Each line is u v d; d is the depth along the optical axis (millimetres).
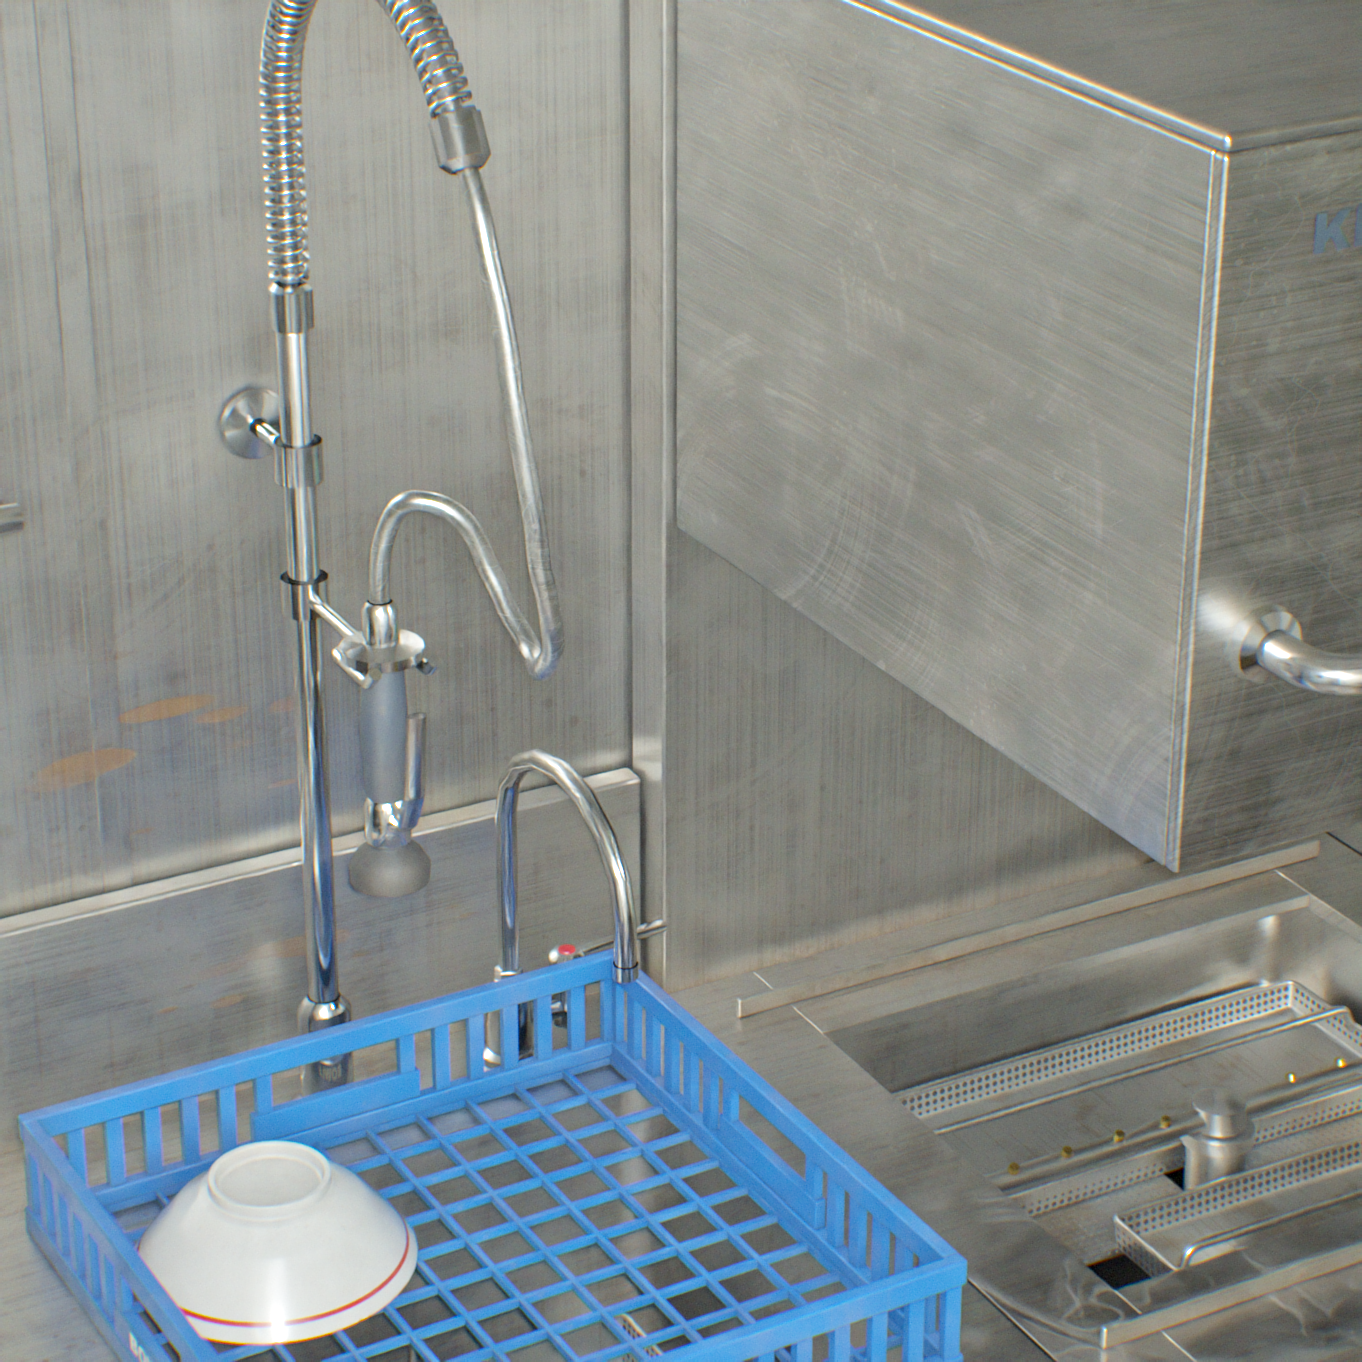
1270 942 3137
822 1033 2863
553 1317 2834
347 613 2701
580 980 2768
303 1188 2524
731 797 2877
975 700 2392
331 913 2679
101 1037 2700
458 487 2708
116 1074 2720
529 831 2827
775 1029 2868
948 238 2304
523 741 2827
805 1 2405
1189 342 2090
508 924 2770
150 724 2652
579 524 2775
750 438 2603
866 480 2463
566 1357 2452
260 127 2514
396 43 2542
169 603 2622
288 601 2562
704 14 2535
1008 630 2336
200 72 2476
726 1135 2662
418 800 2460
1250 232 2054
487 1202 2630
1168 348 2110
